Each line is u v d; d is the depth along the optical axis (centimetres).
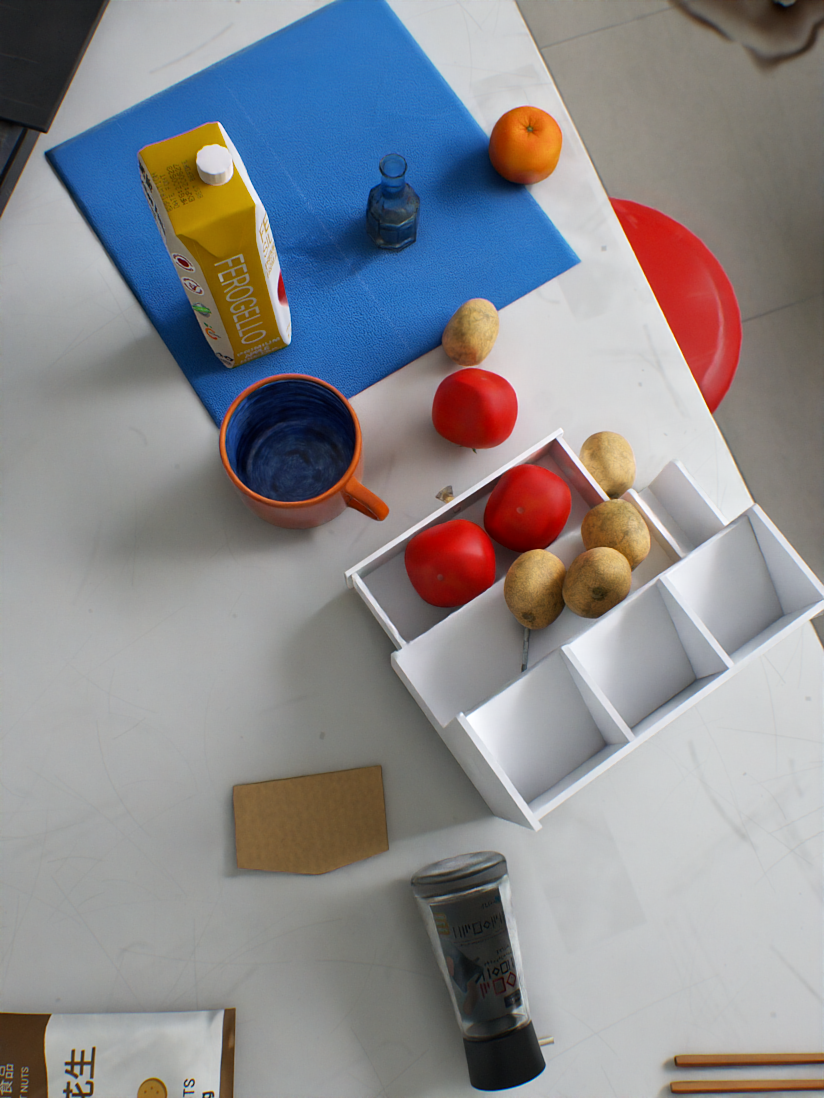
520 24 82.7
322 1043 63.8
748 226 160.5
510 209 78.3
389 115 80.3
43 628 70.0
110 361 74.9
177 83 80.7
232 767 67.8
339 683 69.3
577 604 58.9
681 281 108.2
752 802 67.8
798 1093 63.5
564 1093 63.3
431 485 72.9
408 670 62.5
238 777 67.7
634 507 62.9
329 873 66.3
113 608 70.4
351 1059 63.6
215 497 72.4
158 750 68.1
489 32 82.4
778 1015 64.5
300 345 75.3
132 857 66.4
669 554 65.9
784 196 161.9
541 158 75.2
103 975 64.6
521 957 65.2
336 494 65.5
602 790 67.8
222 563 71.3
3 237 77.3
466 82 81.2
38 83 75.3
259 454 72.5
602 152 163.4
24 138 77.5
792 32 169.6
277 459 72.4
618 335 76.0
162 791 67.4
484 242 77.6
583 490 70.2
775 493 149.7
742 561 53.7
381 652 69.9
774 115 165.6
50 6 76.9
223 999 64.3
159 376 74.7
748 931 65.8
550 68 167.2
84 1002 64.2
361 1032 64.0
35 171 78.7
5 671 69.2
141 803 67.2
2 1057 61.3
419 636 64.7
